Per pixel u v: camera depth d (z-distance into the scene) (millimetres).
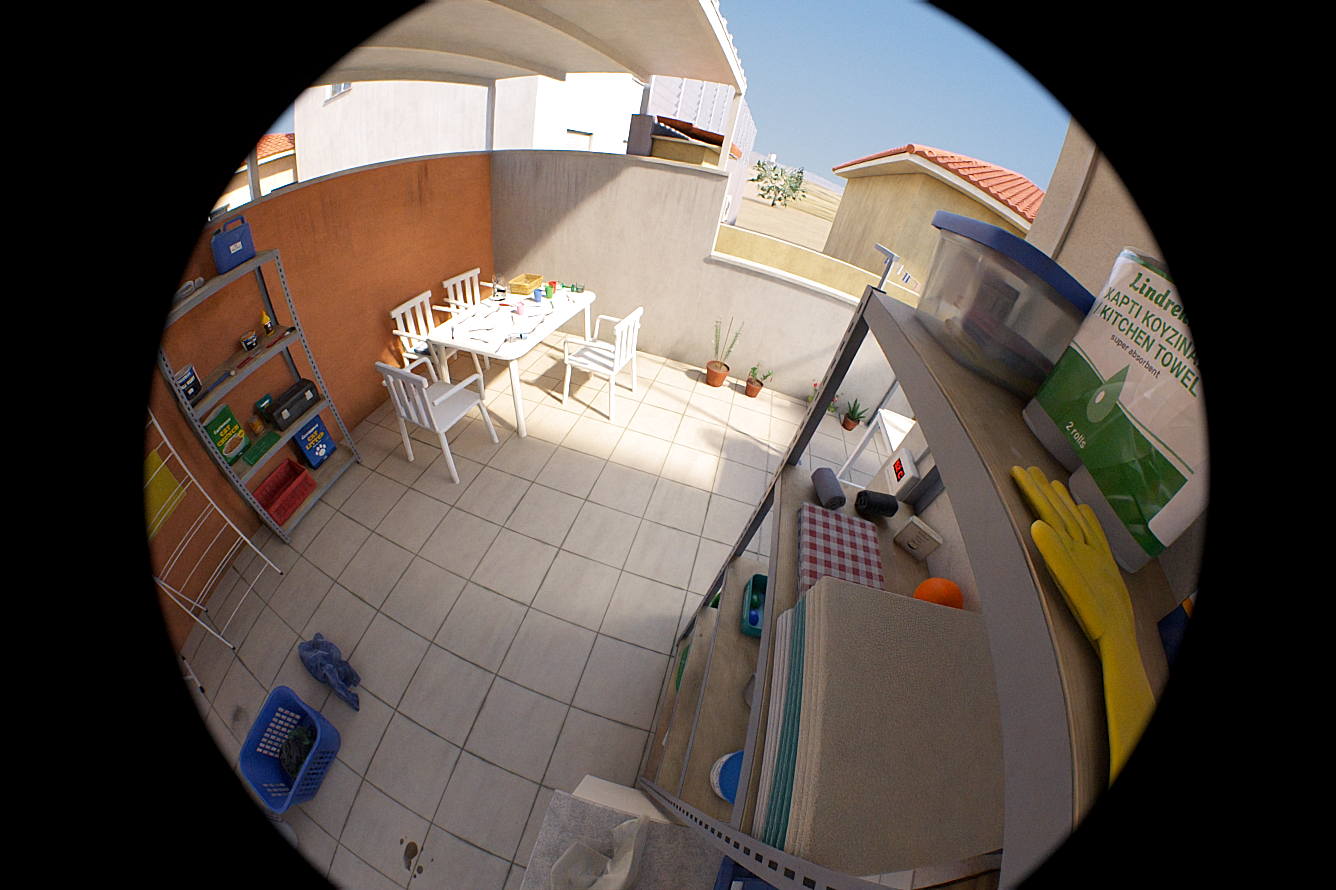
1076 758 68
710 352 3602
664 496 2468
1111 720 67
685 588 2025
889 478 912
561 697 1498
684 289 3196
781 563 623
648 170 2479
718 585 1288
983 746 286
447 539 1921
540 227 3001
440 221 2392
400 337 2320
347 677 1233
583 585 1922
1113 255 261
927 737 298
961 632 400
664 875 529
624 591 1945
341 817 778
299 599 1392
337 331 1876
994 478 189
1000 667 136
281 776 742
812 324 3119
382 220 1834
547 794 1181
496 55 1298
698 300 3242
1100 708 82
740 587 1044
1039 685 106
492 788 1138
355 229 1650
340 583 1547
